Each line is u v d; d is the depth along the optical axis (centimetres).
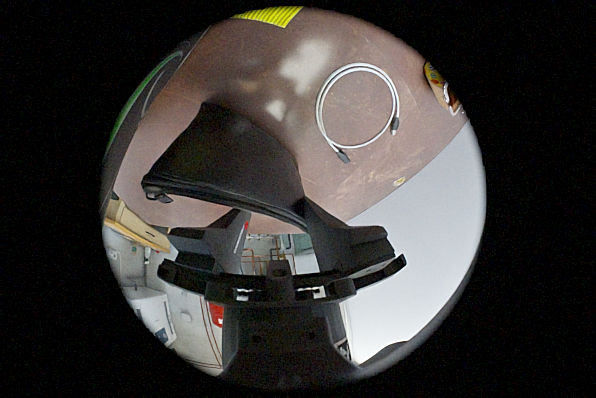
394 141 16.3
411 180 29.1
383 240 5.7
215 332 59.6
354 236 5.2
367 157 20.0
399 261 5.8
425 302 14.0
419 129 12.9
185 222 32.2
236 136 8.3
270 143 12.1
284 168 12.1
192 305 66.9
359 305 38.5
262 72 7.4
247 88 8.6
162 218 27.2
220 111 8.2
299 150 17.3
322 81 8.8
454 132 9.7
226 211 29.9
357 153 18.9
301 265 143.3
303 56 6.2
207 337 51.0
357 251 5.2
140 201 17.0
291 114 12.2
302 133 14.8
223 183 6.3
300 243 139.7
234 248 7.9
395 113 11.4
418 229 25.6
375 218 42.5
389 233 35.9
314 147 17.2
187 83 5.5
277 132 14.2
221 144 6.9
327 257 7.9
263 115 11.8
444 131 11.1
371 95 9.7
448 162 15.4
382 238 5.8
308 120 13.2
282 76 8.1
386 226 37.5
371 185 29.5
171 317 43.3
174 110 7.2
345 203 37.0
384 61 5.0
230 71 6.4
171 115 7.5
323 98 10.4
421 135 14.1
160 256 74.4
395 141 16.3
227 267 6.6
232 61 5.5
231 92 8.4
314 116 12.7
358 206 41.6
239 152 8.0
